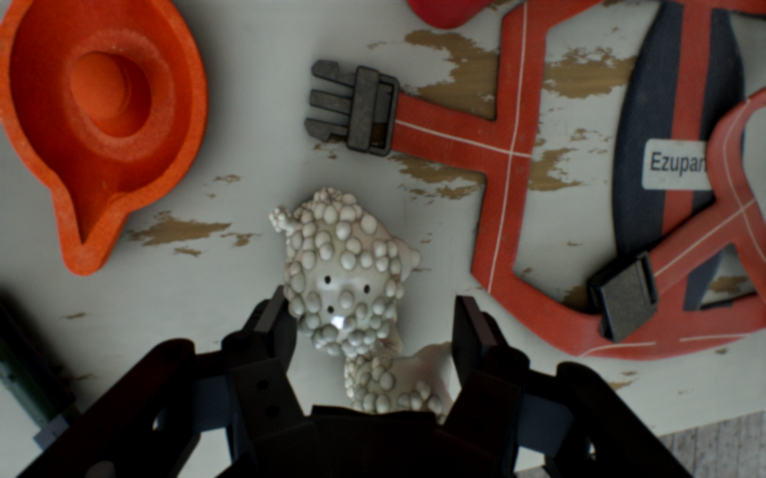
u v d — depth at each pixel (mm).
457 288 229
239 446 98
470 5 177
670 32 237
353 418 94
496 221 223
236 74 191
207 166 193
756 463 1220
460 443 75
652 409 270
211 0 185
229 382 102
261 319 133
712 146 246
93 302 188
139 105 169
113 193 170
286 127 198
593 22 229
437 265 224
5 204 176
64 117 172
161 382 100
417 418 96
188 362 111
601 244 246
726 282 272
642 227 248
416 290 223
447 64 213
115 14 170
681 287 258
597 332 247
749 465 1214
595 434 94
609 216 245
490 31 216
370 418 94
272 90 195
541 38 215
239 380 93
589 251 245
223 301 201
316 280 130
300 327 137
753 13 247
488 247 225
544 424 112
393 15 204
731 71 248
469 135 216
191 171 191
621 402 101
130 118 168
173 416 111
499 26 217
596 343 249
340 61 201
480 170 219
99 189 174
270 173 199
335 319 131
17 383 168
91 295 188
